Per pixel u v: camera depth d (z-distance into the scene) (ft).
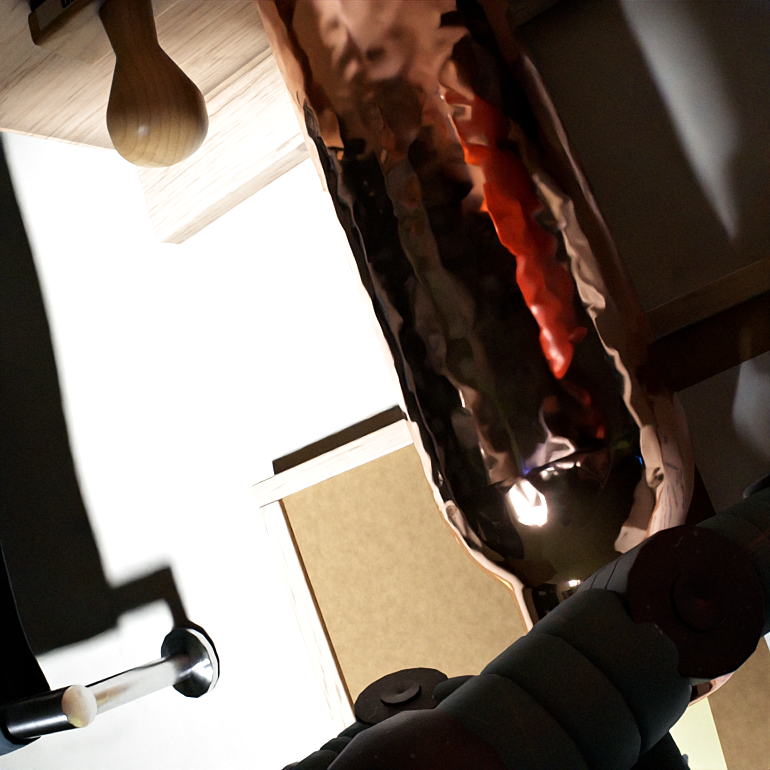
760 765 0.904
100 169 1.464
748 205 0.938
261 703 1.326
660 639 0.284
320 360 1.240
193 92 0.860
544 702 0.270
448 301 0.752
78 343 1.506
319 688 1.267
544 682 0.274
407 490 1.123
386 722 0.275
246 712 1.343
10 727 1.215
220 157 1.245
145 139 0.843
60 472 1.547
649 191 0.995
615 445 0.716
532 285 0.737
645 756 0.308
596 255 0.768
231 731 1.362
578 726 0.265
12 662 1.345
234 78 1.225
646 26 0.984
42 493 1.578
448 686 0.397
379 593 1.151
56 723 1.157
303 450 1.262
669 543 0.302
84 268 1.491
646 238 0.999
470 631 1.085
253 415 1.307
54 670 1.593
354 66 0.791
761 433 0.896
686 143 0.969
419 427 0.798
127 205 1.431
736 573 0.303
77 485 1.524
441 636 1.106
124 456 1.456
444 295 0.753
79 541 1.529
